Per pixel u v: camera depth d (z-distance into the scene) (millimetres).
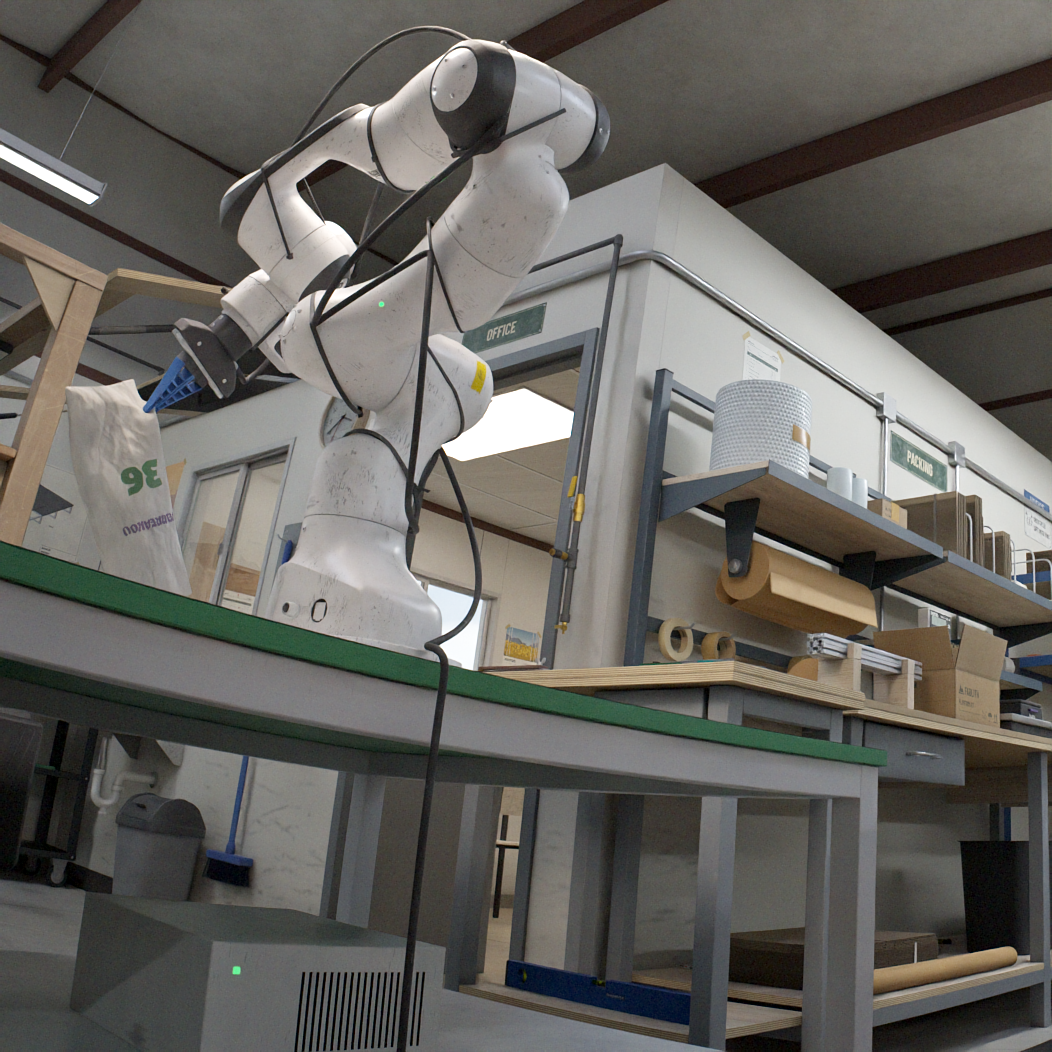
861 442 4294
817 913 2113
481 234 1053
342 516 1015
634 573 2948
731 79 5159
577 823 2529
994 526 5234
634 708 1140
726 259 3757
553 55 4755
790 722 2173
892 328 7587
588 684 2156
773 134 5579
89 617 676
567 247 3663
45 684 1497
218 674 755
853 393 4325
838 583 3389
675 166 5836
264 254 1201
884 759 1558
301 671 820
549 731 1040
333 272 1235
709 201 3742
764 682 2057
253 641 780
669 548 3164
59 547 4529
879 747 2527
